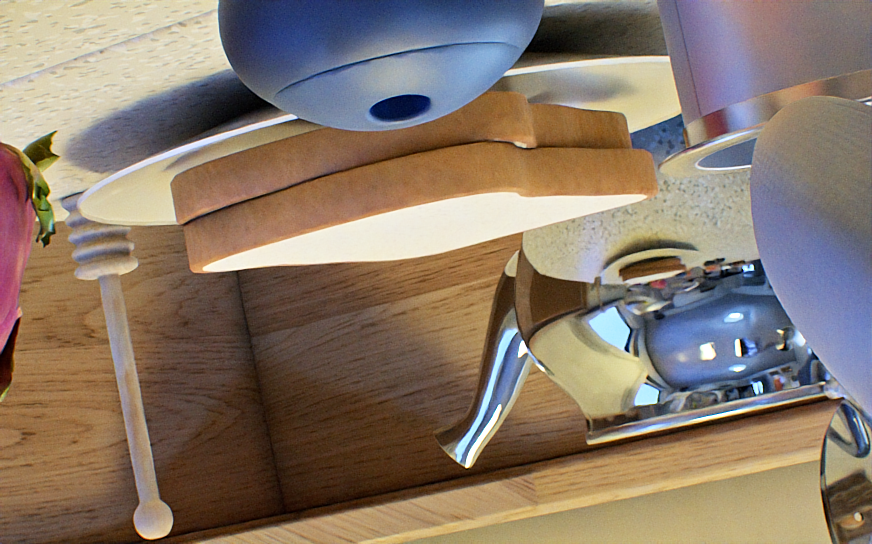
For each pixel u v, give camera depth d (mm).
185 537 1529
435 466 1600
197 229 644
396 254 711
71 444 1474
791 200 203
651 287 788
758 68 360
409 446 1610
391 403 1616
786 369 802
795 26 357
